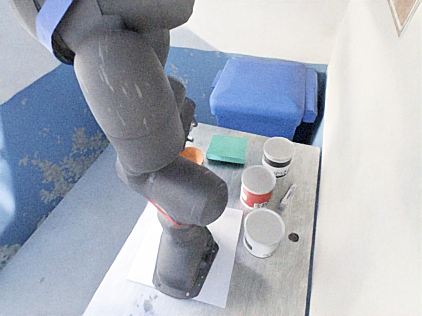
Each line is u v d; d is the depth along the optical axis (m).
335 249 0.533
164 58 0.481
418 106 0.329
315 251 0.707
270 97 1.188
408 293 0.262
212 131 1.082
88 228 1.726
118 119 0.283
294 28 1.353
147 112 0.288
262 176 0.766
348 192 0.537
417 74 0.353
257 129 1.303
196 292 0.641
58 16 0.251
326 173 0.810
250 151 0.990
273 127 1.259
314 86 1.298
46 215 1.794
